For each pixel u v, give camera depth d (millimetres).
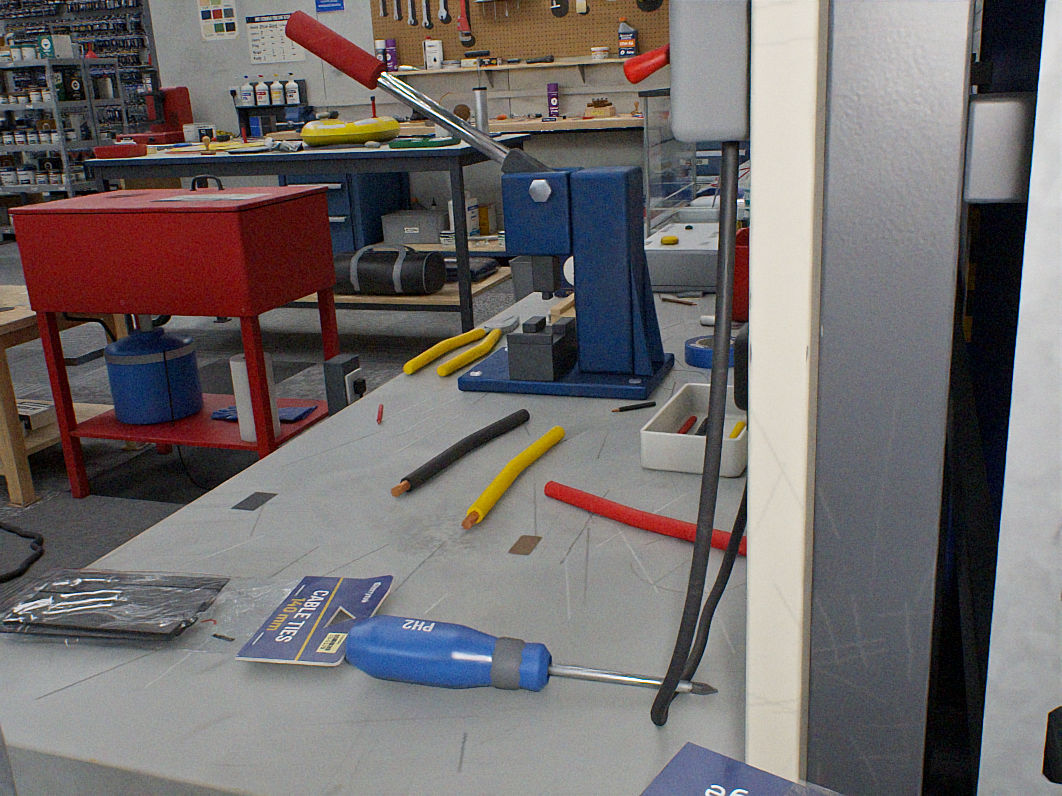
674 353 1080
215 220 2659
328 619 562
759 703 344
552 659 526
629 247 925
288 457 838
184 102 7027
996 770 268
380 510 723
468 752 457
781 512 322
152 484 3216
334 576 629
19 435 3066
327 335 3124
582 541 657
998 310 1990
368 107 6847
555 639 545
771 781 247
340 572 634
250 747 469
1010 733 264
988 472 2086
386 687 510
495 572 623
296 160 4238
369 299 4311
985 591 633
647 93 1670
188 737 479
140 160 4461
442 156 4020
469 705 492
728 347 367
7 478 3085
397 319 5287
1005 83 1872
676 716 474
